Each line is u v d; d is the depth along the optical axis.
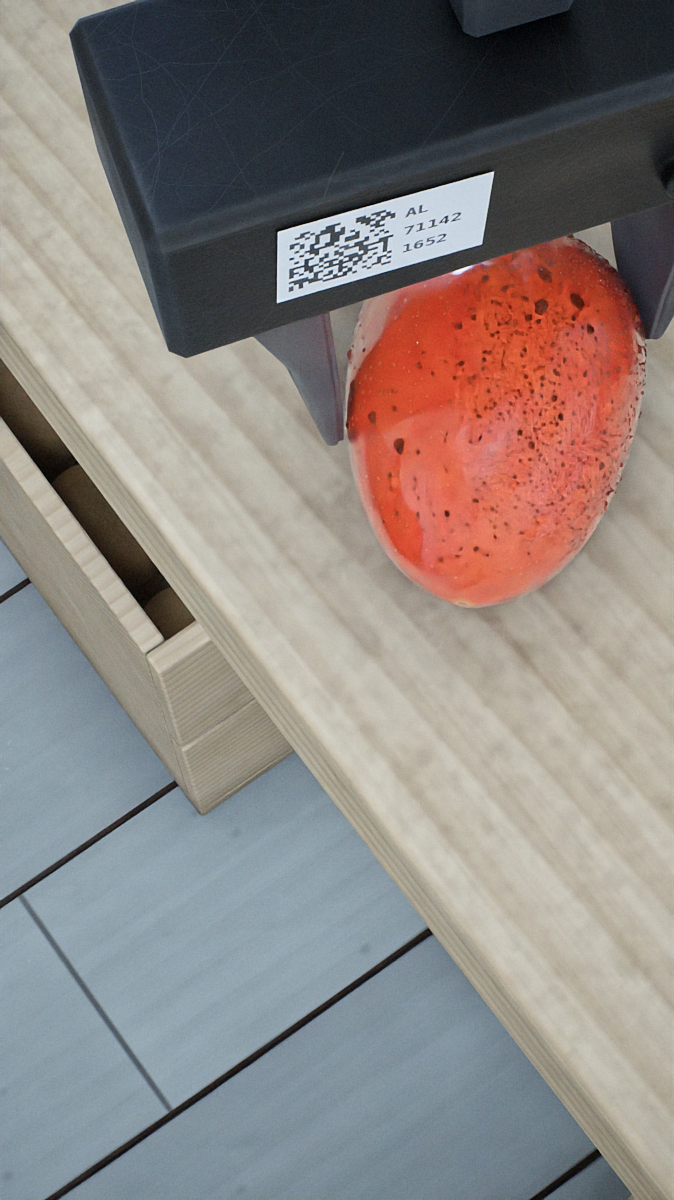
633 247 0.395
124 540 1.191
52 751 1.245
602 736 0.405
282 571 0.418
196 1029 1.188
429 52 0.221
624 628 0.412
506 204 0.230
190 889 1.215
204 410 0.430
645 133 0.226
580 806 0.400
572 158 0.226
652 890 0.394
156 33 0.223
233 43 0.223
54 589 1.188
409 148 0.218
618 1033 0.386
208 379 0.432
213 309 0.230
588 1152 1.160
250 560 0.418
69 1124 1.171
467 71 0.221
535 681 0.409
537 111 0.219
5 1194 1.158
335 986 1.195
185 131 0.219
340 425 0.393
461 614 0.414
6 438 1.048
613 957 0.390
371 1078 1.177
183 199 0.216
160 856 1.222
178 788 1.236
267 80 0.221
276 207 0.217
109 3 0.464
